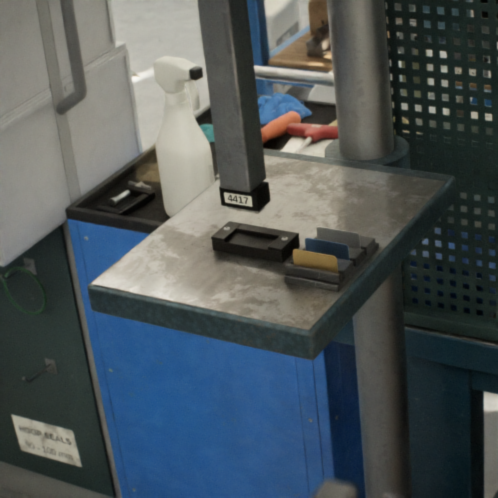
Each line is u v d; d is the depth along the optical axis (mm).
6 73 2087
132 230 2139
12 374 2590
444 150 1796
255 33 4421
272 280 1410
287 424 2162
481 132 1753
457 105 1753
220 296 1391
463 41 1703
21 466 2721
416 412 2038
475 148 1769
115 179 2290
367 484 1924
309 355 1324
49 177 2228
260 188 1416
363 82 1610
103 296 1437
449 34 1709
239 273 1430
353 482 2234
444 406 2004
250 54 1362
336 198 1566
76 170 2291
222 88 1361
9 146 2123
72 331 2436
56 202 2255
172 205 2132
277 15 4906
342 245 1393
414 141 1813
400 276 1763
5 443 2712
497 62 1692
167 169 2102
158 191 2248
